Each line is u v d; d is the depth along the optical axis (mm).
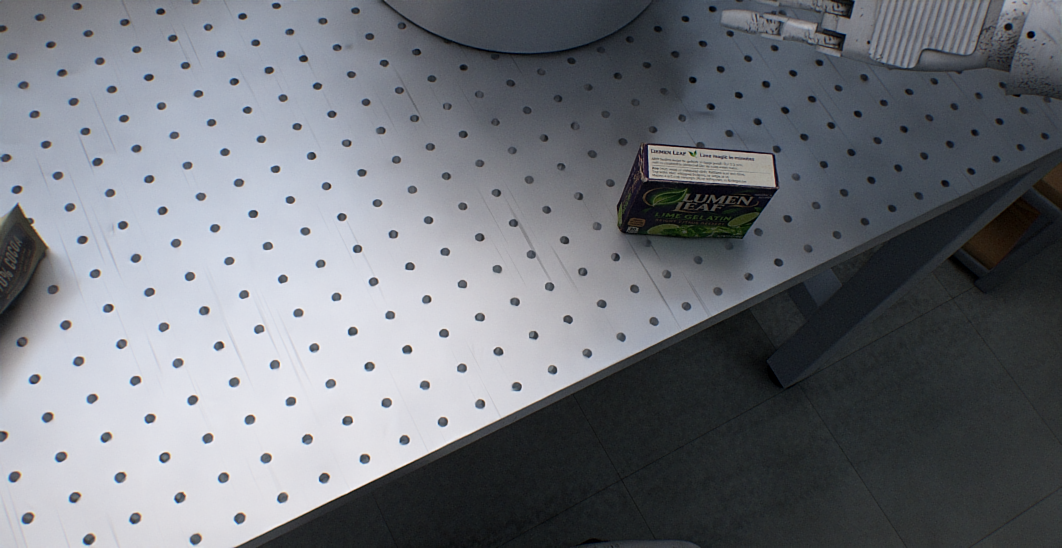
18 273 563
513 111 681
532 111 683
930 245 978
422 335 601
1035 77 511
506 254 632
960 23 540
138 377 571
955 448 1389
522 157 666
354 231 626
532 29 674
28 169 617
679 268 643
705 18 739
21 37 659
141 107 646
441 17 676
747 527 1303
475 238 640
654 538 1281
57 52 657
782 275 650
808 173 689
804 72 728
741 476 1332
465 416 582
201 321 587
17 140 625
